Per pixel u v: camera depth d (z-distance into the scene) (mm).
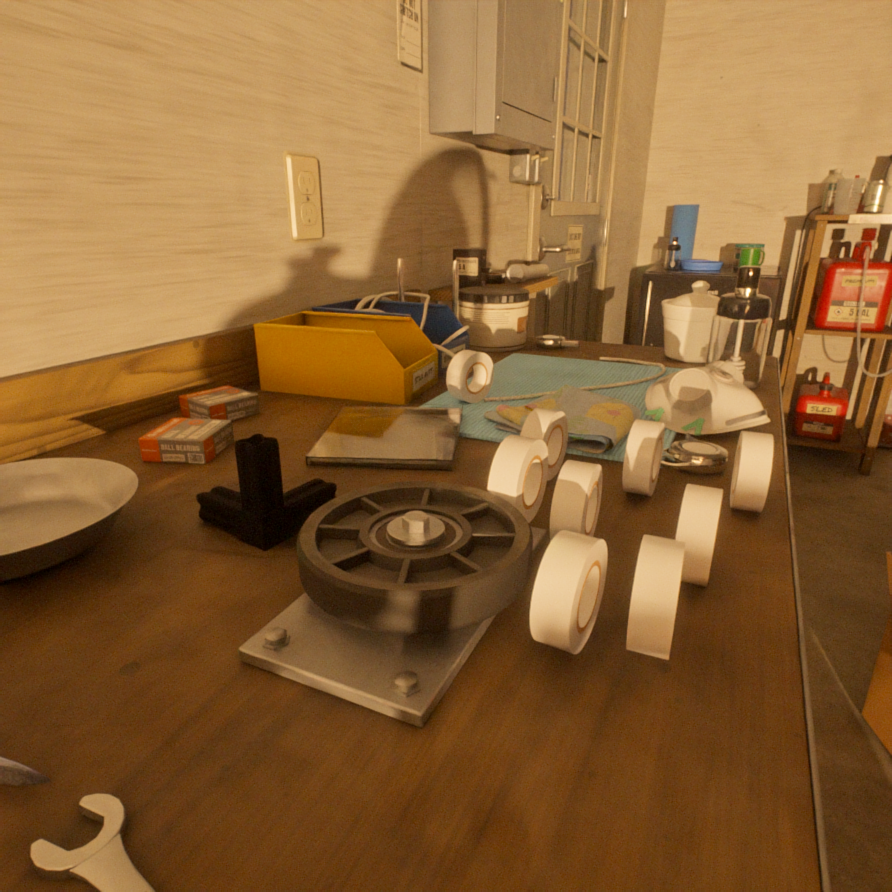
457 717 271
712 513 341
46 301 571
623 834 221
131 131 621
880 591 1955
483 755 252
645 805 232
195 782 241
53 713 275
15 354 553
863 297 2631
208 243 726
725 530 430
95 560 394
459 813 229
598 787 239
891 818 1235
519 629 328
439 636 310
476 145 1337
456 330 896
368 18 936
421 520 339
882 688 1395
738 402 596
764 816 228
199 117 690
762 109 2938
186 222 694
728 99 2981
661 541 301
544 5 1212
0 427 529
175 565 388
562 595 285
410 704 267
